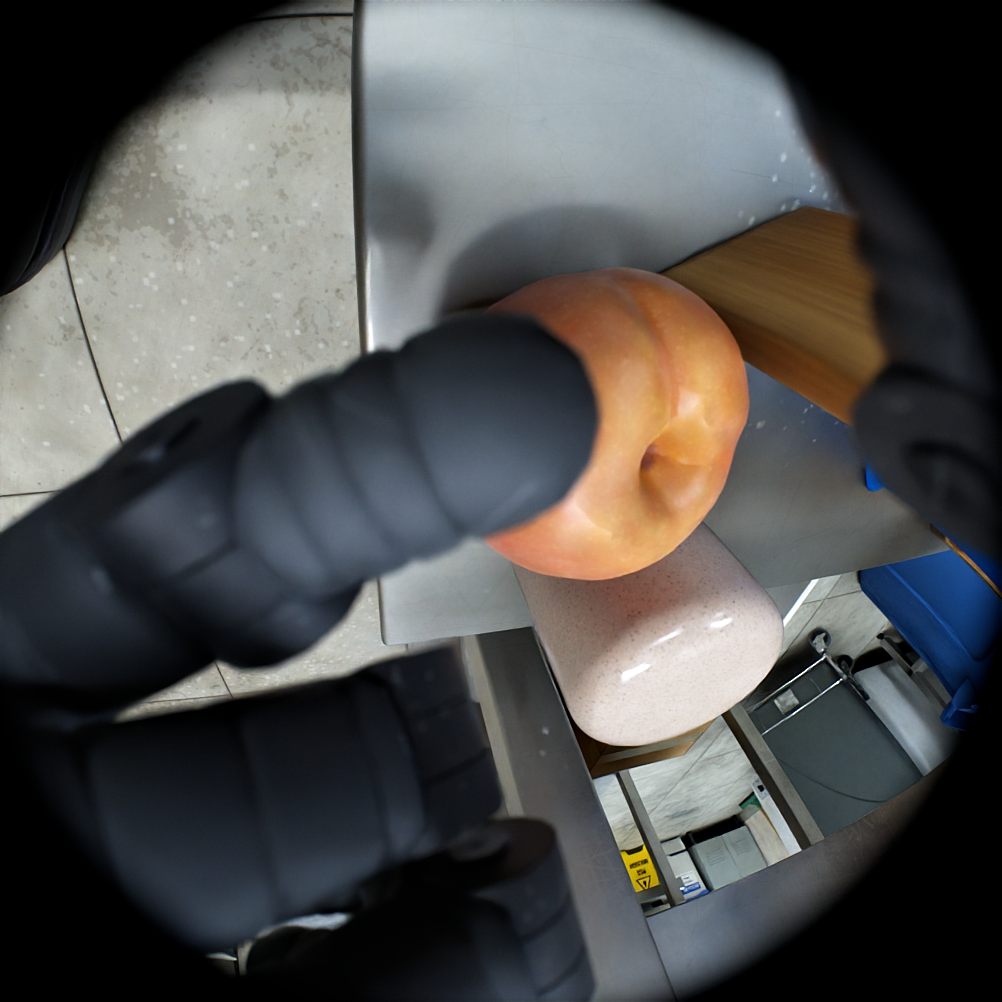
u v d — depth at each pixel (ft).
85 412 2.188
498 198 0.397
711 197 0.432
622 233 0.438
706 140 0.398
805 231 0.409
